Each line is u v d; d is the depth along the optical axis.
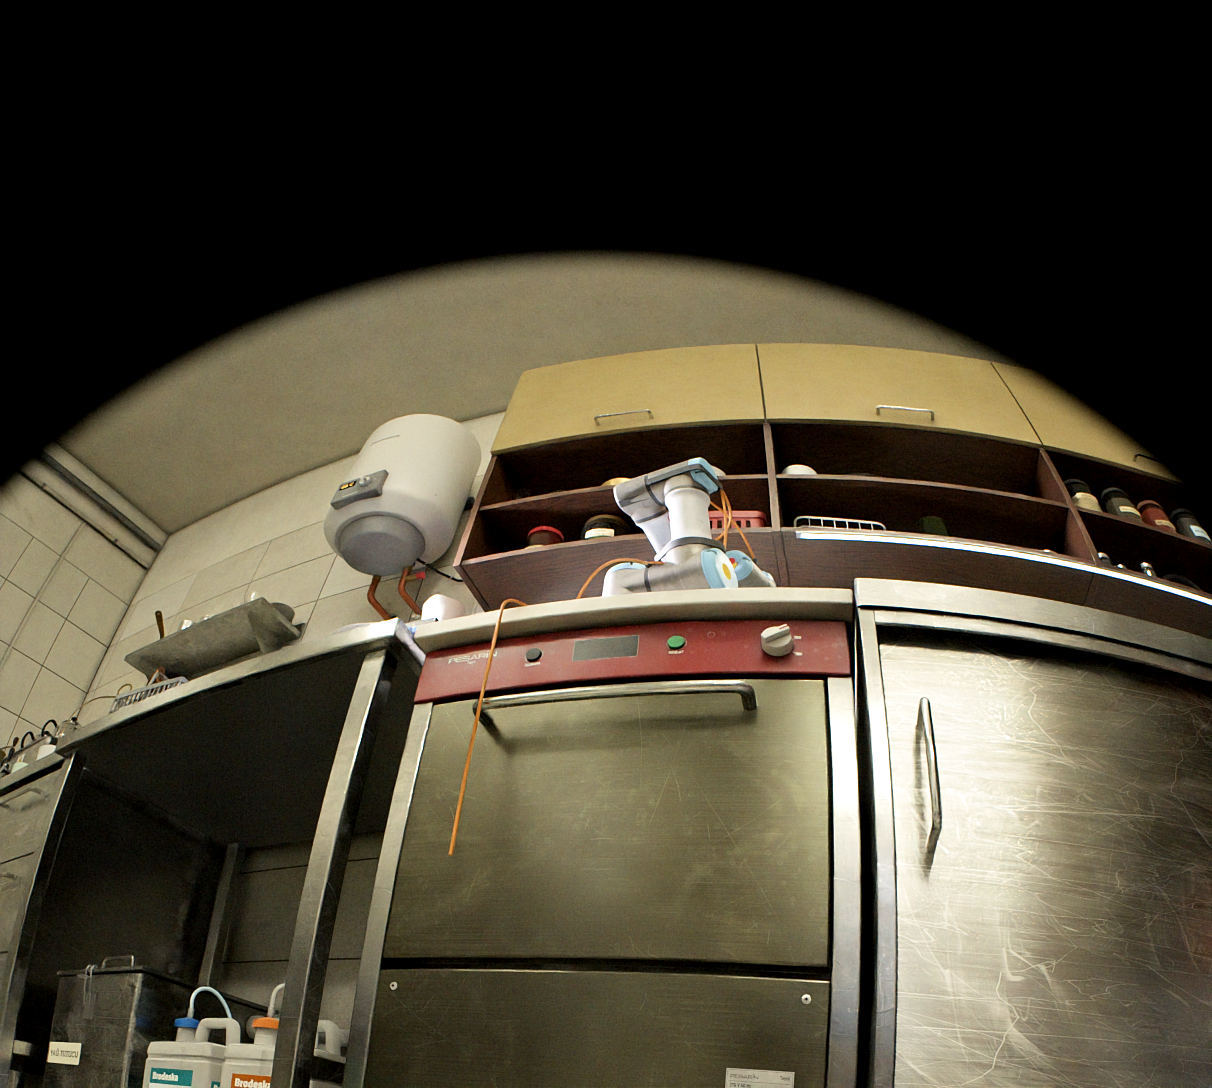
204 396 1.579
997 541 1.248
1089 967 0.673
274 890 1.800
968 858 0.722
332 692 1.086
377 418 1.905
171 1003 1.236
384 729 1.215
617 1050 0.833
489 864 0.901
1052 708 0.706
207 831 1.681
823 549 1.246
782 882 0.801
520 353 1.603
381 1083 0.909
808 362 1.240
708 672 0.855
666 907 0.833
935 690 0.749
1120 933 0.665
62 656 2.125
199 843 1.722
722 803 0.830
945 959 0.720
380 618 1.854
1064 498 1.043
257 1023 1.097
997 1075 0.692
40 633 1.970
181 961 1.724
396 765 1.354
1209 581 1.033
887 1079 0.696
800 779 0.808
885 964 0.708
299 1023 0.911
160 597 2.289
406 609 1.831
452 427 1.537
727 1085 0.795
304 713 1.150
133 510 2.143
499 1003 0.878
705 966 0.834
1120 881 0.669
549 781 0.894
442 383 1.744
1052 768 0.702
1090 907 0.678
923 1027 0.719
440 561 1.832
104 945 1.469
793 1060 0.780
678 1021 0.819
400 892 0.932
